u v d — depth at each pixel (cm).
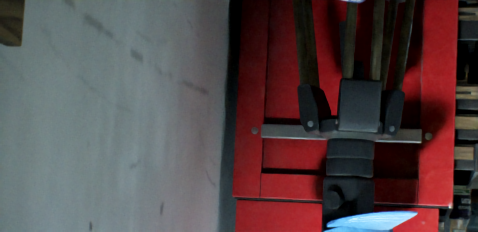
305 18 192.8
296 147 211.7
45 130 117.7
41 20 115.5
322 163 210.5
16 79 109.2
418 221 204.9
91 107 133.0
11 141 108.4
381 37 176.1
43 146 117.2
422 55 207.7
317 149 211.0
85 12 129.7
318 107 184.5
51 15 118.4
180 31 177.0
